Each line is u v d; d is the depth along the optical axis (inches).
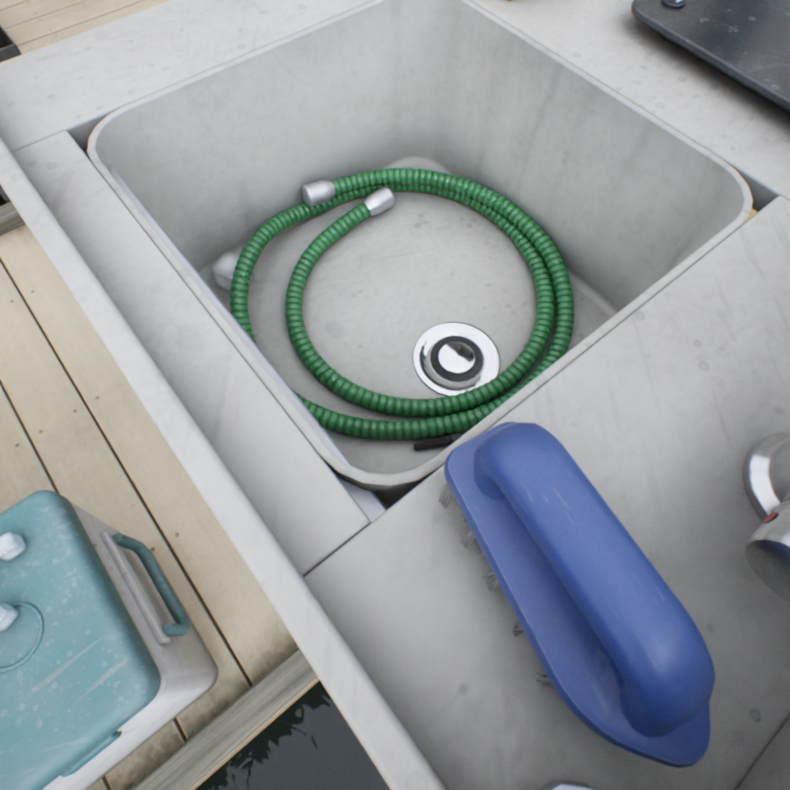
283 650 39.34
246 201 18.72
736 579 8.61
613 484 9.36
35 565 28.10
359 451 16.24
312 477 9.38
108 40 15.66
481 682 7.89
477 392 16.56
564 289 18.30
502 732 7.59
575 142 16.41
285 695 36.46
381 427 15.98
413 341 18.15
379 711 6.98
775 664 8.03
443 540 8.88
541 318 17.99
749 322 11.03
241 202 18.61
